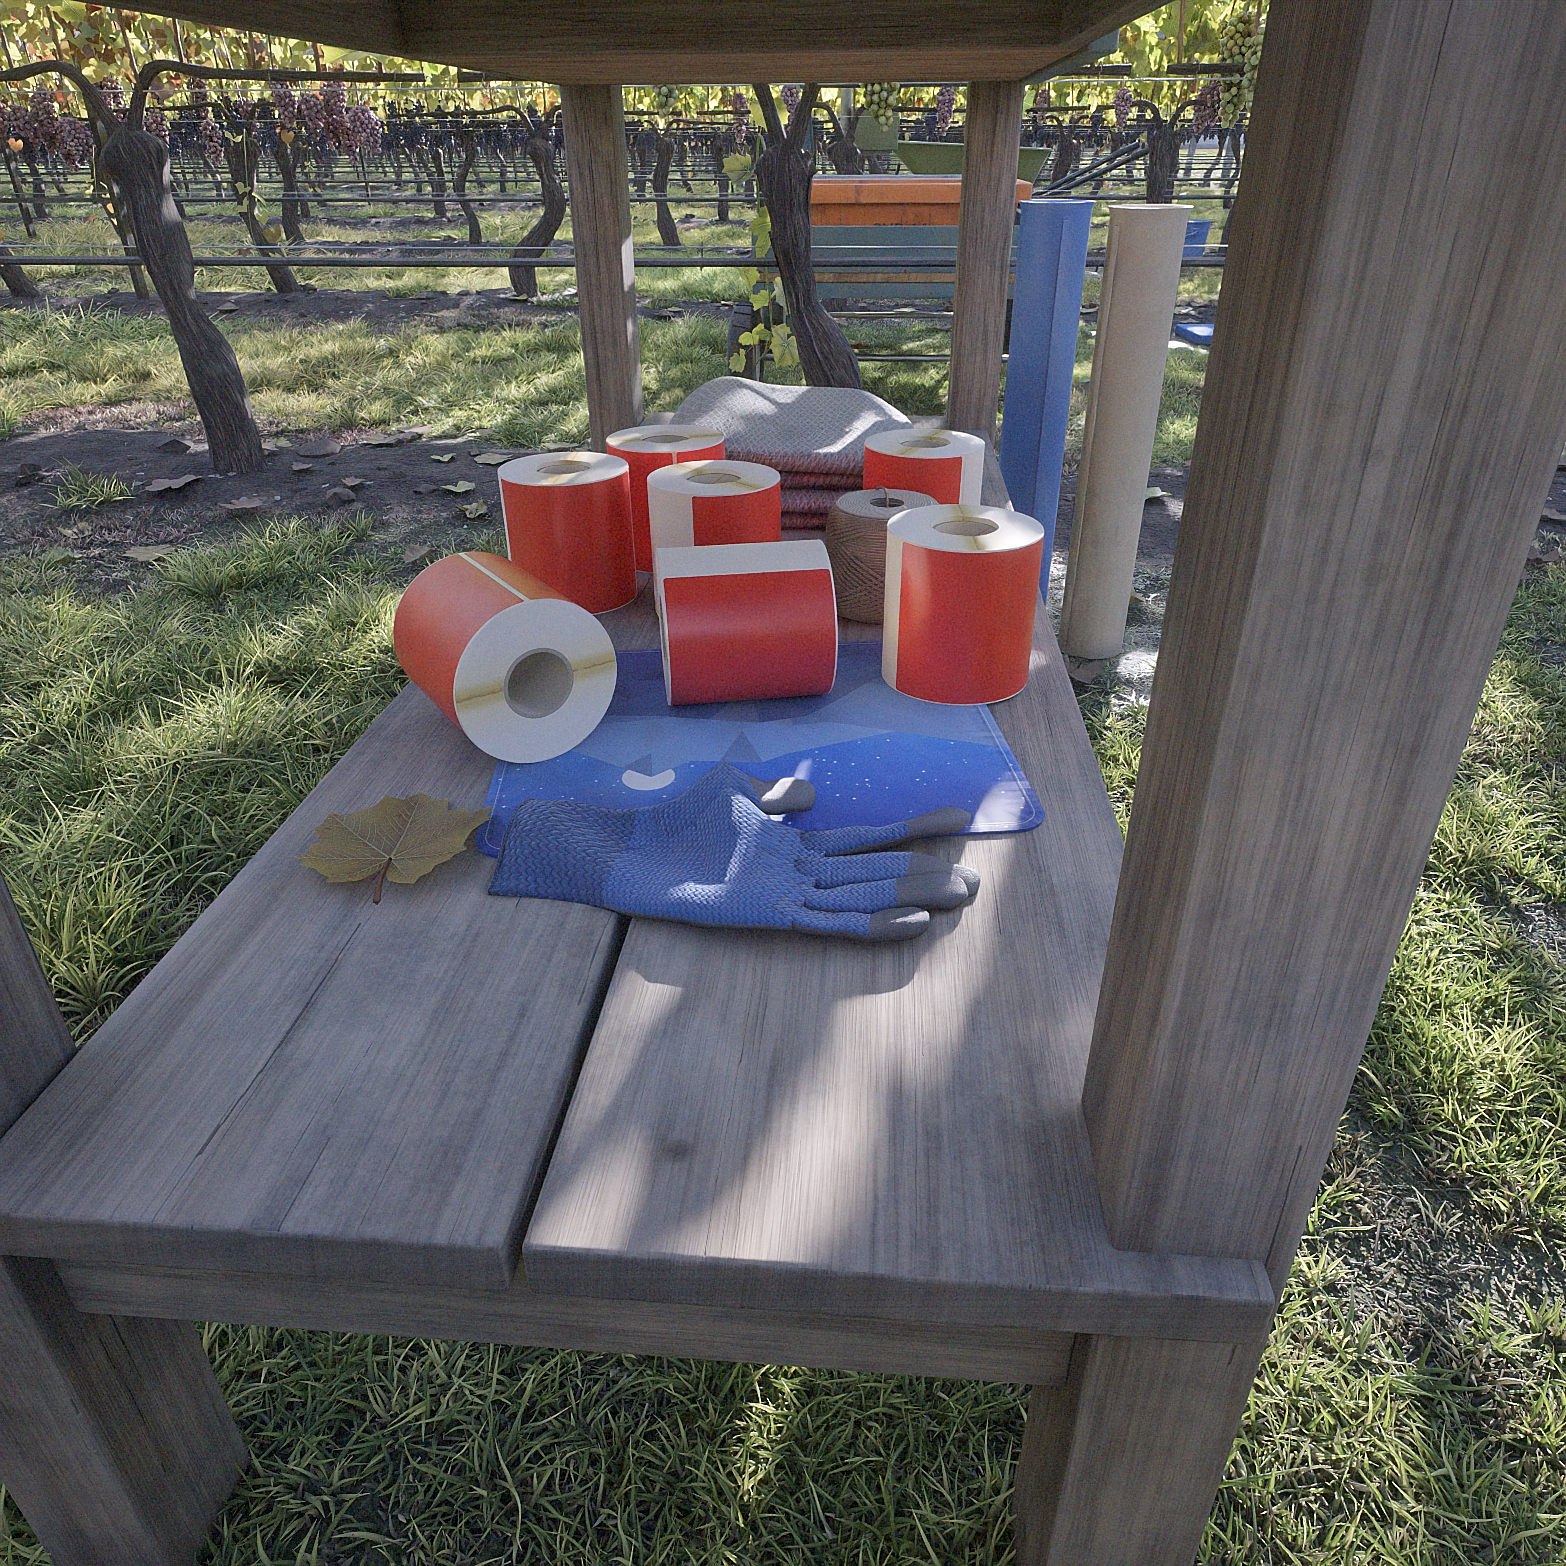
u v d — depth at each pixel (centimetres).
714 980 49.1
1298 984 31.1
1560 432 23.5
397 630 67.7
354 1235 37.8
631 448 91.3
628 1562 54.8
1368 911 29.7
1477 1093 81.8
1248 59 178.7
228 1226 38.1
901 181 288.7
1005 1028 46.3
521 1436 61.8
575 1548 56.4
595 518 83.9
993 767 65.2
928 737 68.6
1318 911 29.8
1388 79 20.8
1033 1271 36.3
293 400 288.0
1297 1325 66.8
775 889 52.3
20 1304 43.8
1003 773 64.6
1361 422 23.7
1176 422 278.1
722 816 56.5
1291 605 25.8
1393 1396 63.6
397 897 54.6
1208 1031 32.2
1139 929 34.8
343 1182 39.6
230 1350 65.2
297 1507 58.4
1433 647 26.0
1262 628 26.1
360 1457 61.0
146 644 156.7
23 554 193.0
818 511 104.6
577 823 58.3
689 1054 45.1
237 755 125.9
